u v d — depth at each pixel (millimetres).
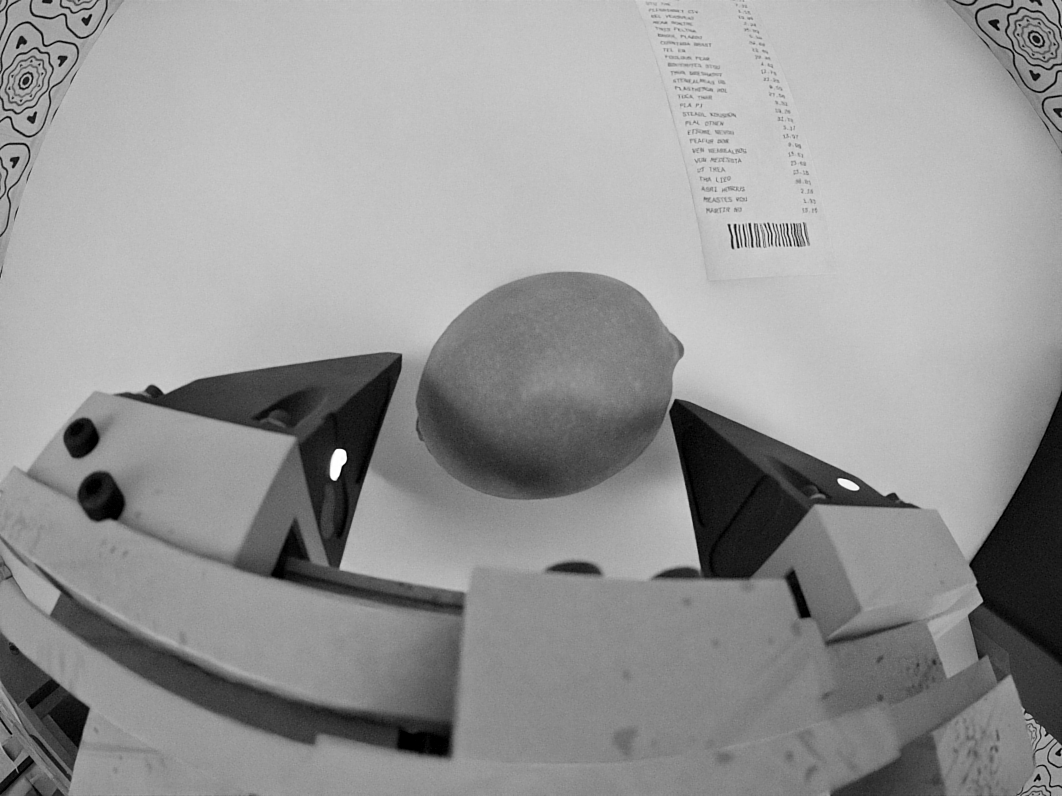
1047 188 117
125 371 158
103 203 145
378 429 100
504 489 104
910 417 146
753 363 147
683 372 148
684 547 158
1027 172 118
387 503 159
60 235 148
